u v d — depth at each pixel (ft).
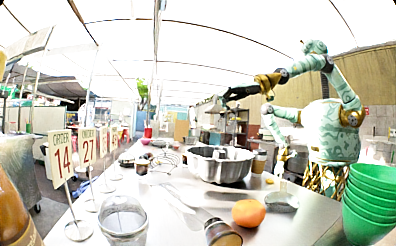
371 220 0.174
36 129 4.951
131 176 1.398
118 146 16.351
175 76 12.958
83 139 0.657
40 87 13.750
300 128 6.920
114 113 24.755
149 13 4.344
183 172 1.749
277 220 0.745
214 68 10.580
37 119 4.958
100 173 7.161
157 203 0.953
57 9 2.150
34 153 4.886
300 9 3.014
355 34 2.472
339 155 1.261
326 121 1.349
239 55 8.087
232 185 1.410
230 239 0.489
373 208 0.190
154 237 0.588
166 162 2.143
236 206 0.775
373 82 2.358
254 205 0.724
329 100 1.350
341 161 1.263
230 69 10.765
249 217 0.670
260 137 7.679
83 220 0.521
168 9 4.210
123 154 1.709
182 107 37.013
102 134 0.935
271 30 4.966
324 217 0.628
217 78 13.154
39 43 1.883
